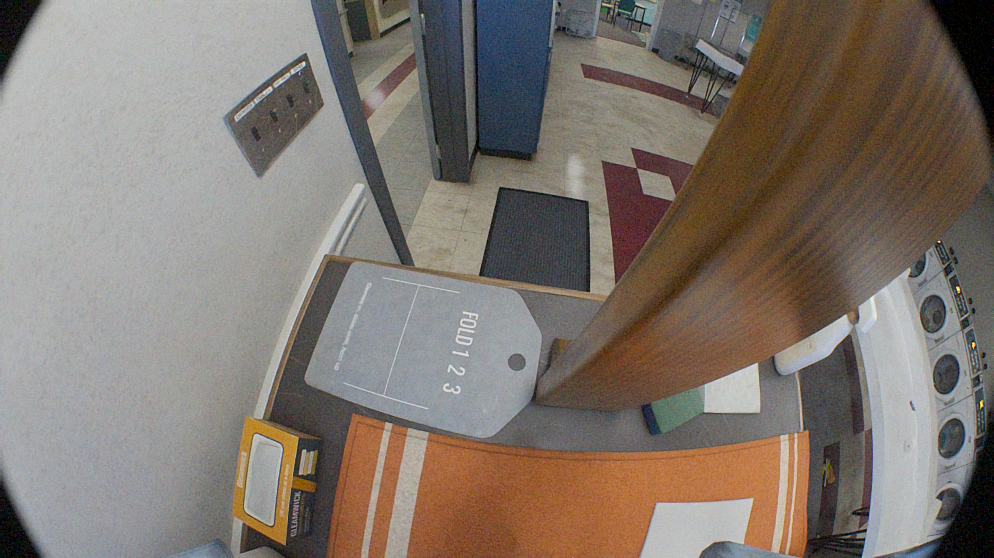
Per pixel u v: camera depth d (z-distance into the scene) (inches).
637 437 14.54
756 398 14.30
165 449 7.23
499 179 76.88
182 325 9.47
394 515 12.40
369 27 158.34
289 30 11.39
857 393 39.44
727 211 2.61
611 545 11.22
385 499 12.83
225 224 11.83
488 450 14.43
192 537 6.74
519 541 11.74
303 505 11.27
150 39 3.66
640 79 124.60
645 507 12.20
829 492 27.69
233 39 8.04
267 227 15.27
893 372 14.22
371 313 18.46
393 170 79.58
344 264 20.56
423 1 36.69
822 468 32.31
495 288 19.39
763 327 4.22
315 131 17.64
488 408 15.61
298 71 13.60
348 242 25.77
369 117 97.04
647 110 103.98
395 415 15.30
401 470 13.74
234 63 8.90
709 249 3.03
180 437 8.44
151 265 7.44
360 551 11.01
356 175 24.83
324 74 16.36
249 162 12.41
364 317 18.31
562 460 14.06
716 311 4.06
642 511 12.09
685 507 11.75
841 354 47.23
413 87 109.50
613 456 13.97
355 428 14.79
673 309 4.27
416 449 14.40
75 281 3.40
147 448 6.12
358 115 21.80
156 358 7.71
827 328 10.97
